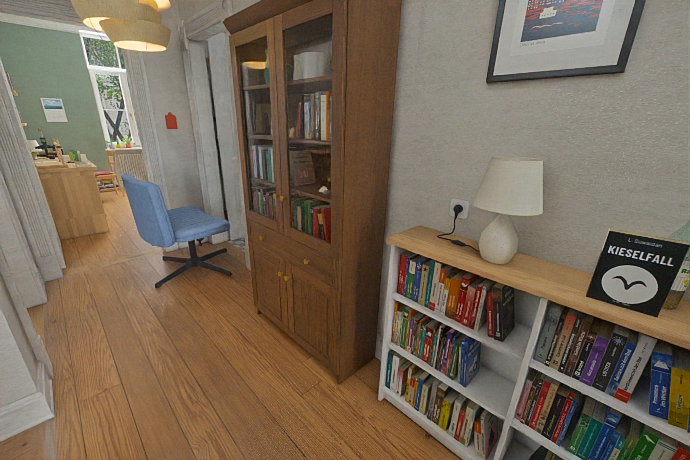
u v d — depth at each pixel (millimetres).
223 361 1919
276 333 2184
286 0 1305
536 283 958
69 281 2820
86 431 1468
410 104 1409
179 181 3419
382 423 1541
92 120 6135
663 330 743
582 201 1028
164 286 2771
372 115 1360
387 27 1281
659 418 843
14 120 2554
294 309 1916
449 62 1239
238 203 3805
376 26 1237
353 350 1772
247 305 2510
